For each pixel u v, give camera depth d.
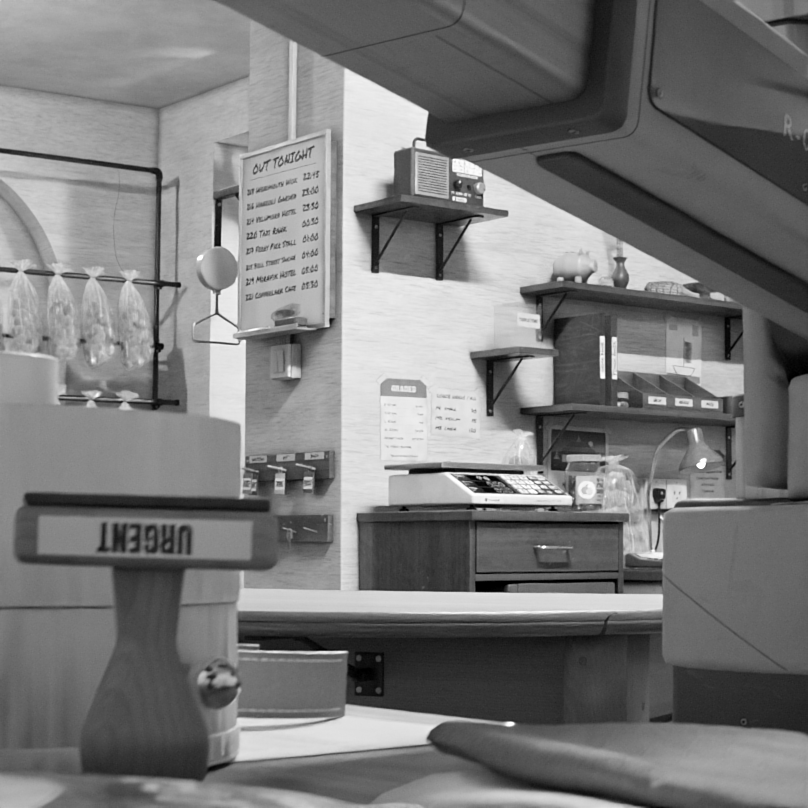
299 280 4.798
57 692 0.498
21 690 0.493
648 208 0.824
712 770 0.438
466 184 4.768
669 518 1.040
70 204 9.175
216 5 7.653
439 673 2.052
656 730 0.489
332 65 4.795
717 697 1.228
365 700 2.092
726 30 0.801
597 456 4.640
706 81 0.786
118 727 0.429
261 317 4.931
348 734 0.643
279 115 4.980
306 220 4.787
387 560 4.588
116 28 7.986
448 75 0.730
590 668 1.920
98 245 9.260
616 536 4.631
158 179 9.144
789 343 1.031
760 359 1.044
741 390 5.598
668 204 0.823
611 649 1.911
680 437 5.423
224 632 0.554
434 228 4.902
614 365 5.006
